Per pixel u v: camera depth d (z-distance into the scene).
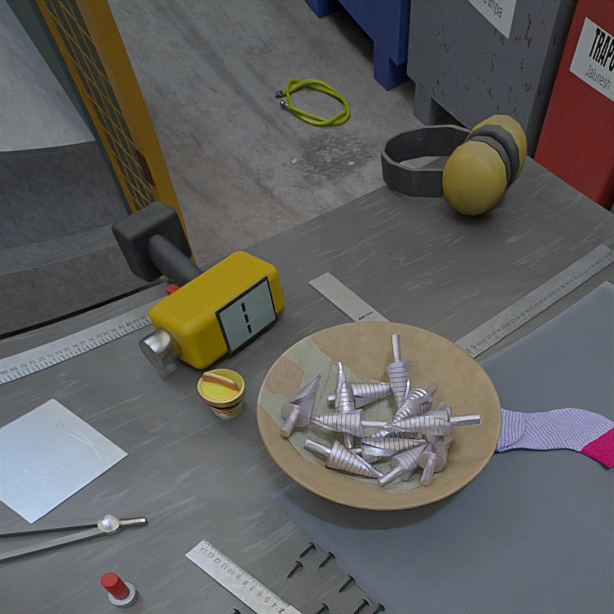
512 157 0.823
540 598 0.573
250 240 2.228
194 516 0.593
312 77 2.732
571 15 2.173
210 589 0.556
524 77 2.254
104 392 0.663
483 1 2.281
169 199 1.743
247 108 2.593
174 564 0.566
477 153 0.794
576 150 2.210
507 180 0.823
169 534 0.581
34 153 1.816
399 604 0.559
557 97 2.188
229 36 2.761
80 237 1.965
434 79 2.533
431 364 0.647
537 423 0.670
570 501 0.633
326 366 0.639
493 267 0.823
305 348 0.622
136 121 1.599
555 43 2.183
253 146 2.493
